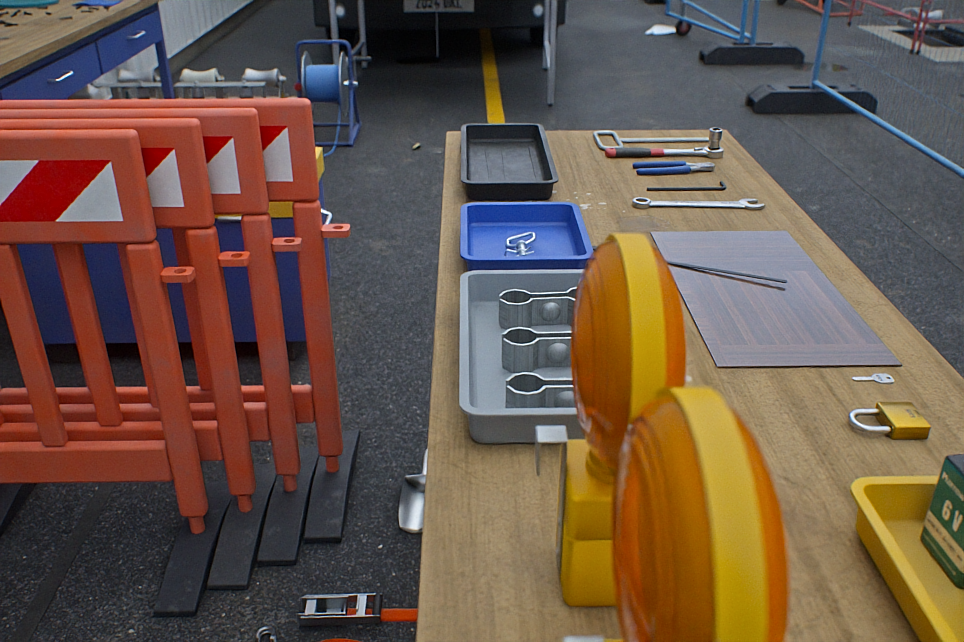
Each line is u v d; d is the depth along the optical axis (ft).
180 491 6.492
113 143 5.256
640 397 1.924
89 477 6.434
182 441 6.280
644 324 1.921
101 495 7.363
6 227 5.498
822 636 2.354
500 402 3.339
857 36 25.808
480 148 6.225
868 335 3.801
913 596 2.275
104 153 5.284
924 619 2.281
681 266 4.441
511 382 3.254
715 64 22.364
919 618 2.310
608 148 6.080
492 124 6.343
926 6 22.927
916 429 3.120
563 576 2.441
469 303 3.904
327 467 7.362
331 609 6.239
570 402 3.200
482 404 3.327
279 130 5.980
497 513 2.797
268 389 6.663
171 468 6.409
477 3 21.539
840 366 3.585
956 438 3.150
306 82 15.983
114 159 5.303
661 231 4.884
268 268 6.190
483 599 2.474
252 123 5.712
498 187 5.260
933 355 3.671
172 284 8.818
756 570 1.280
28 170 5.325
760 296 4.138
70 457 6.347
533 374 3.267
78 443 6.356
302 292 6.566
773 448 3.099
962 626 2.367
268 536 6.774
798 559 2.612
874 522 2.511
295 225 6.311
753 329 3.851
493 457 3.056
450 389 3.445
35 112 5.671
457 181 5.638
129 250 5.579
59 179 5.355
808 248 4.669
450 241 4.764
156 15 13.606
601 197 5.369
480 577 2.549
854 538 2.691
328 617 6.049
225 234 8.573
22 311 5.791
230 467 6.700
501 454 3.072
